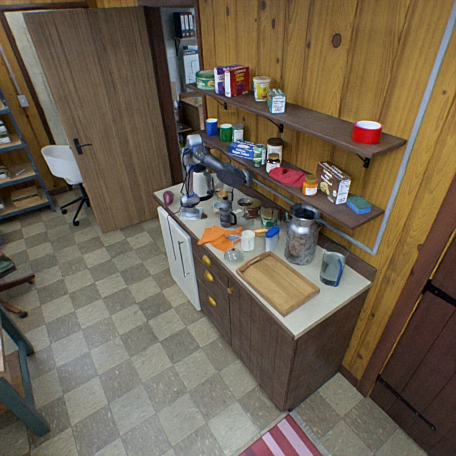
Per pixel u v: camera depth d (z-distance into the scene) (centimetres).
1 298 272.2
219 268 179.1
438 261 123.6
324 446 176.8
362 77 121.3
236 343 204.8
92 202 315.8
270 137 181.1
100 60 254.2
